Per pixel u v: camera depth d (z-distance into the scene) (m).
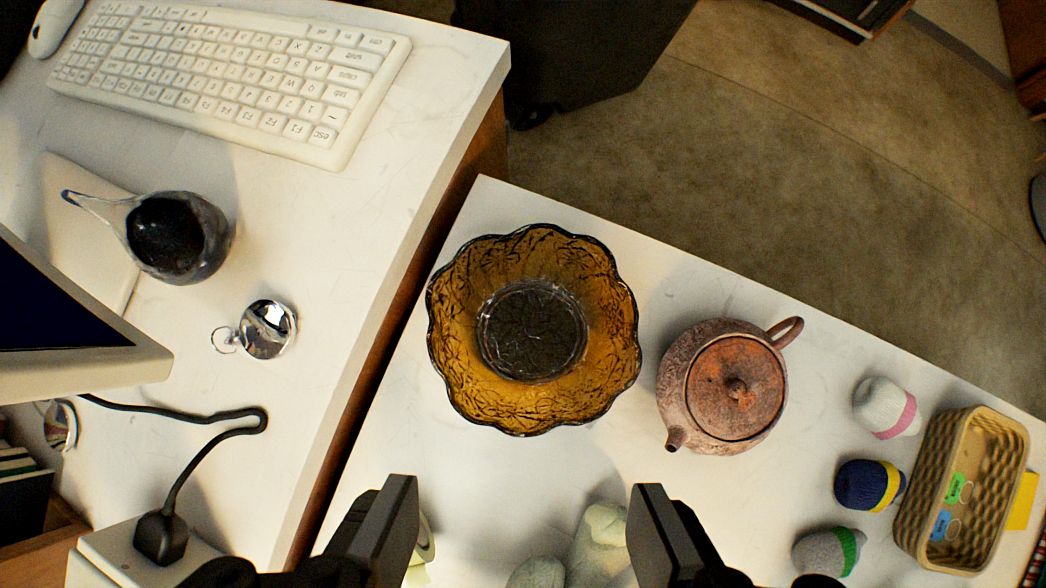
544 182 1.289
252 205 0.327
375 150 0.331
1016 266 1.230
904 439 0.356
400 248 0.322
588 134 1.312
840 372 0.368
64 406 0.293
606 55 1.032
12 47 0.355
